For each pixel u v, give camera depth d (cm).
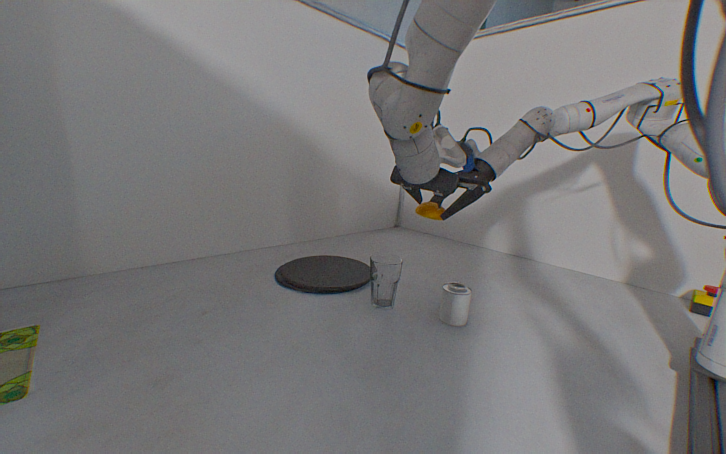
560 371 60.9
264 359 58.9
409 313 80.1
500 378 57.8
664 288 104.9
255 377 54.1
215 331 66.9
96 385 50.1
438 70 36.5
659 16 98.8
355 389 52.7
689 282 100.5
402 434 44.7
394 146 49.4
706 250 97.1
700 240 97.8
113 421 43.8
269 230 127.2
